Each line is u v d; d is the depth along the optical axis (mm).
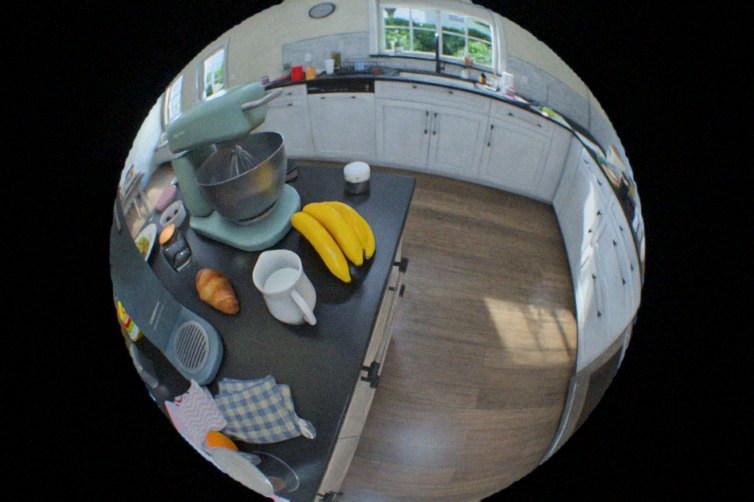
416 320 1409
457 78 1817
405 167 2319
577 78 992
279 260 389
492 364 1207
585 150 1179
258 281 357
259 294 458
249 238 505
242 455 176
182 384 309
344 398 341
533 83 1578
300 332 412
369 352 620
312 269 495
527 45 1160
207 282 414
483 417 1011
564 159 1589
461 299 1482
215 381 335
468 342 1306
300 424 306
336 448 438
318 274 488
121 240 191
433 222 1890
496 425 962
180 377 318
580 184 1362
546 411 930
